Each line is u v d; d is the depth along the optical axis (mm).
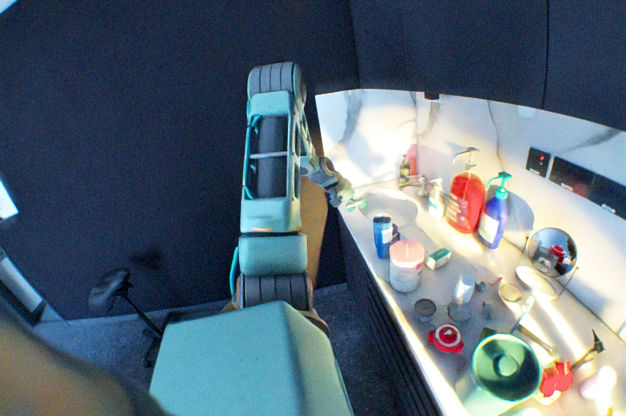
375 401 1128
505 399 288
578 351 397
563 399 321
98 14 794
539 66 296
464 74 489
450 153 1120
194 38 932
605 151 394
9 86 757
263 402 142
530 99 340
